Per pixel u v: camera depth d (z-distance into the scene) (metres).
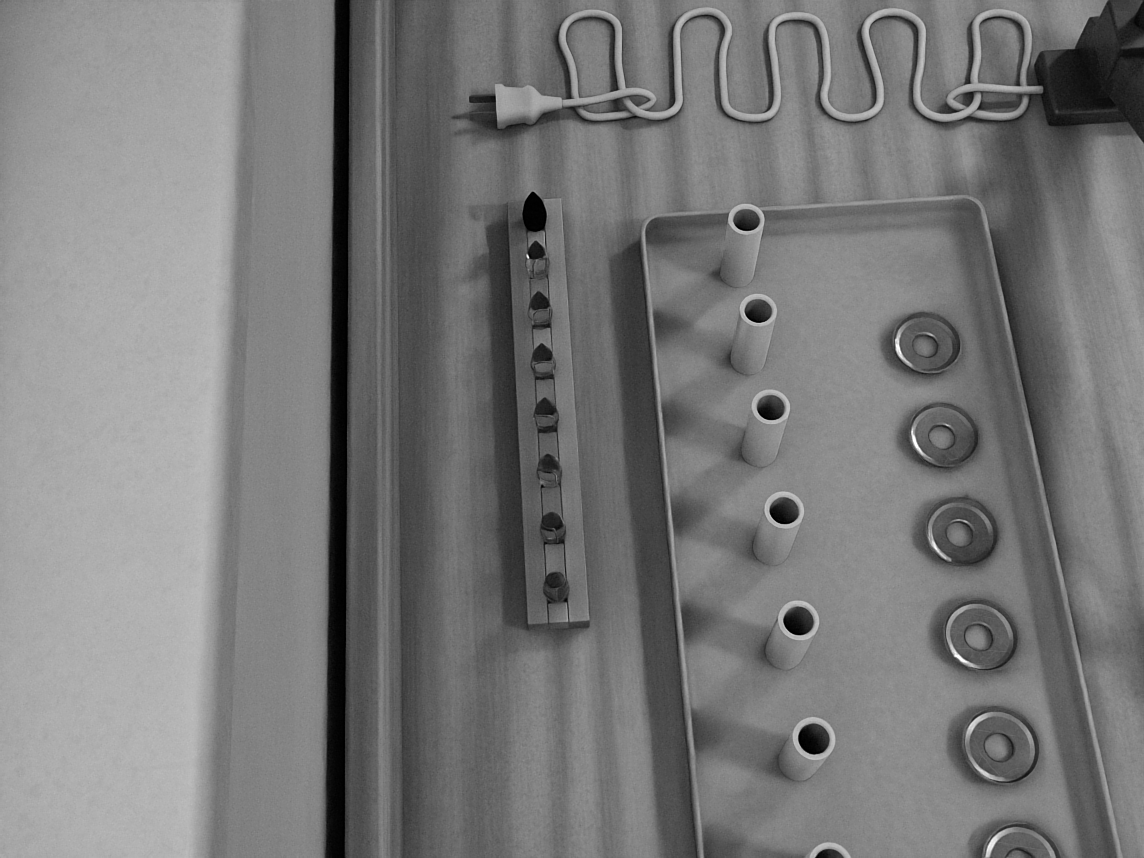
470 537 0.750
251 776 0.498
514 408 0.781
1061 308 0.801
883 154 0.846
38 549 0.358
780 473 0.758
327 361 0.718
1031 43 0.873
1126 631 0.724
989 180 0.837
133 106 0.414
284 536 0.582
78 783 0.334
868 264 0.810
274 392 0.580
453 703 0.714
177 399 0.374
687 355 0.788
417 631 0.729
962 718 0.703
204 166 0.405
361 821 0.622
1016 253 0.816
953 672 0.712
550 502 0.743
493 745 0.705
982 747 0.693
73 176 0.404
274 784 0.534
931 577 0.733
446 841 0.686
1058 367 0.786
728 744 0.699
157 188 0.402
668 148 0.850
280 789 0.544
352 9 0.809
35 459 0.368
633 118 0.859
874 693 0.708
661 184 0.840
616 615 0.731
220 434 0.371
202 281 0.389
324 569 0.671
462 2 0.898
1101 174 0.838
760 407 0.727
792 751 0.651
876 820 0.683
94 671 0.345
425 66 0.878
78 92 0.416
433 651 0.725
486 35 0.887
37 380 0.377
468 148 0.852
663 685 0.716
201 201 0.400
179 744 0.337
